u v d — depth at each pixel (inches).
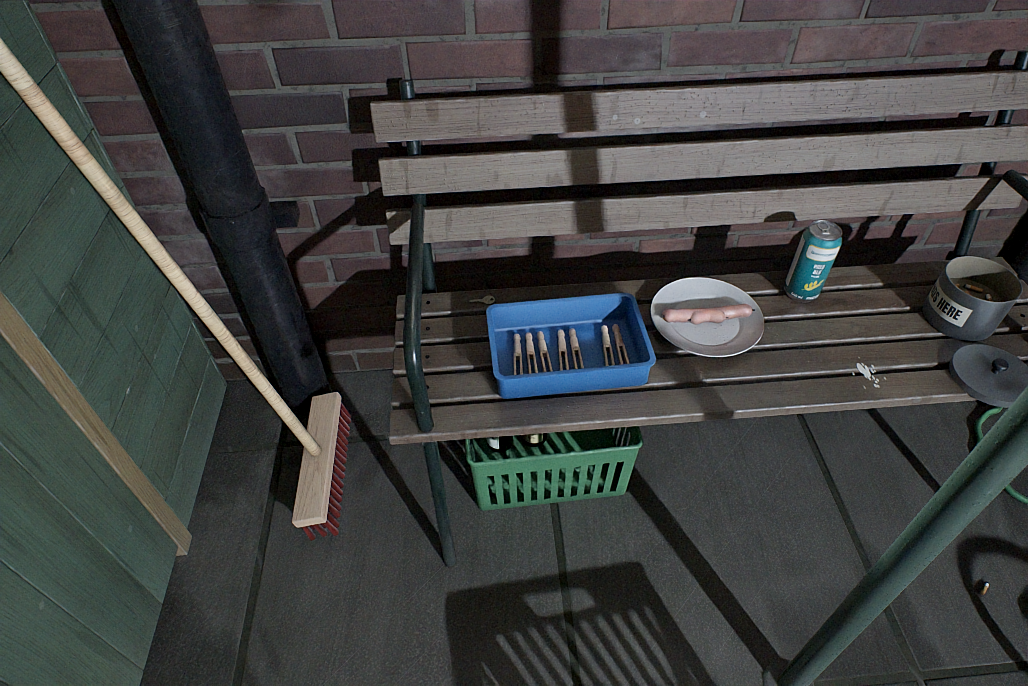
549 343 46.40
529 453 60.25
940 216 58.87
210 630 50.02
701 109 44.84
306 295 59.17
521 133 44.70
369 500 57.30
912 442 60.99
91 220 43.75
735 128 50.76
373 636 49.62
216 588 52.20
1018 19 46.50
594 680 47.45
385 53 44.34
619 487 56.33
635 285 50.57
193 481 55.92
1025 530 55.04
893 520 55.72
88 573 40.89
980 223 59.93
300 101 46.26
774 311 48.56
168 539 51.04
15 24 37.66
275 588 52.12
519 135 49.65
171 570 51.17
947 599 51.20
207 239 53.93
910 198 49.52
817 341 46.56
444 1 42.35
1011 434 24.34
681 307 48.58
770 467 59.27
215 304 58.94
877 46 46.98
